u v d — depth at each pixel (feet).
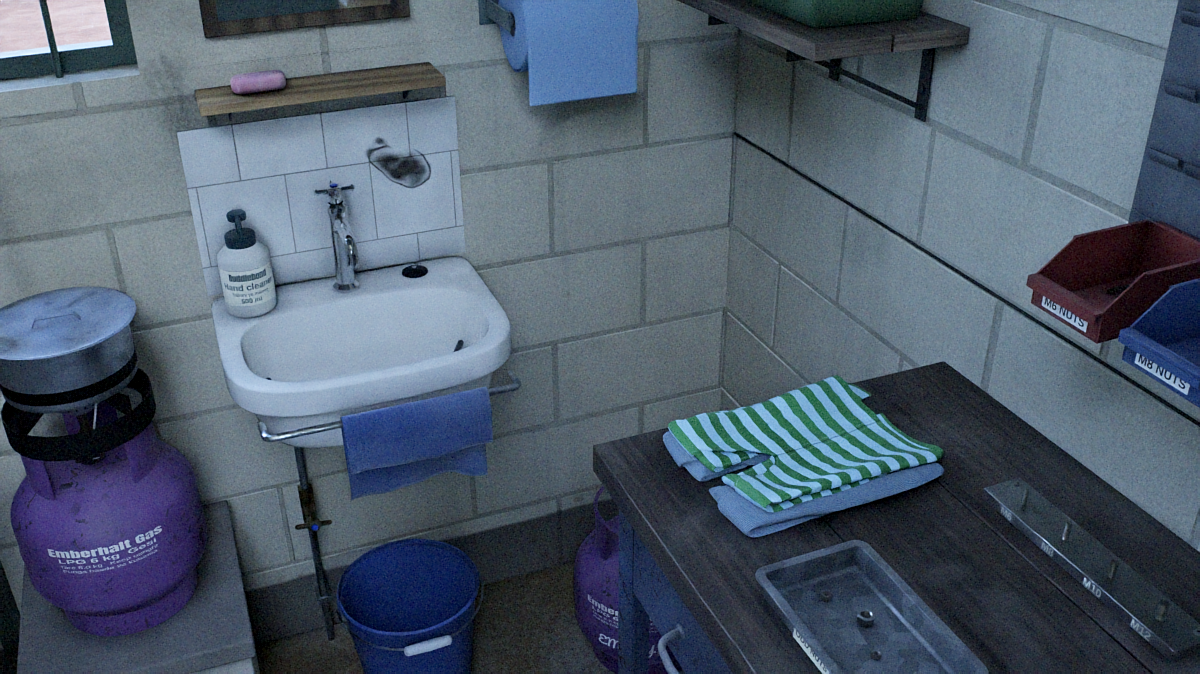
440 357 5.772
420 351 6.629
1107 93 4.312
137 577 5.734
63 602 5.731
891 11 5.009
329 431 5.740
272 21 5.811
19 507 5.689
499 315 6.177
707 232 7.565
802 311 6.916
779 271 7.111
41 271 5.997
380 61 6.191
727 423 4.968
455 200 6.713
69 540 5.530
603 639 7.206
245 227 6.293
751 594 4.114
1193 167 3.916
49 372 5.205
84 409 5.587
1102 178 4.423
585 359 7.665
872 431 5.002
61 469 5.756
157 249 6.193
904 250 5.789
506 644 7.726
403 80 5.942
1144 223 4.128
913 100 5.476
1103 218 4.461
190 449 6.833
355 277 6.628
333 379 5.584
